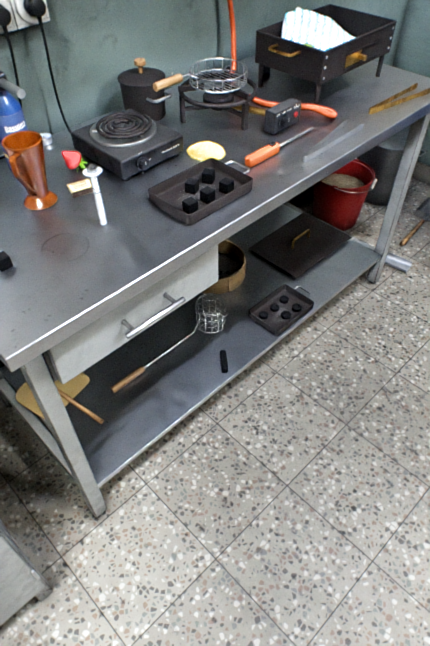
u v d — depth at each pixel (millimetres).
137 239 1013
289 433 1608
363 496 1462
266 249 1966
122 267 955
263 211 1108
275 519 1421
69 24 1227
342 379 1750
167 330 1705
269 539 1384
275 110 1263
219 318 1654
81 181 1138
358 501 1453
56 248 998
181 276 1057
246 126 1319
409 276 2107
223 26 1563
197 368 1592
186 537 1391
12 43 1158
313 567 1332
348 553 1355
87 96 1363
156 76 1308
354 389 1720
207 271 1116
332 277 1874
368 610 1261
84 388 1546
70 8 1208
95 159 1190
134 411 1486
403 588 1294
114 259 971
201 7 1469
